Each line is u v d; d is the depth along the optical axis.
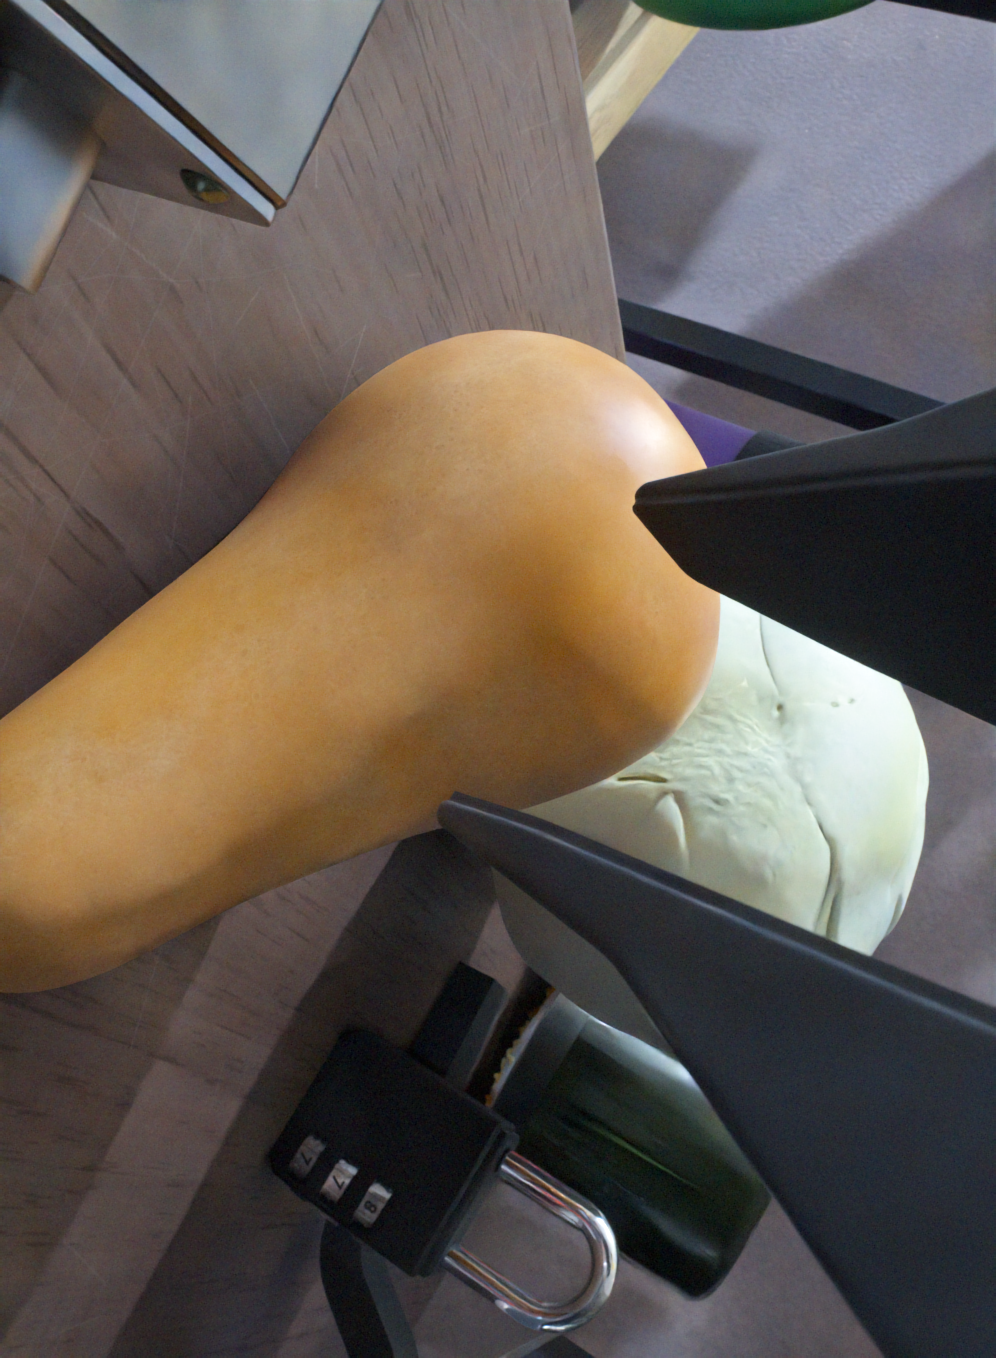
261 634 0.122
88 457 0.129
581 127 0.190
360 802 0.128
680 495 0.102
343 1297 0.284
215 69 0.086
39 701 0.122
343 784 0.125
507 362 0.134
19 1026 0.160
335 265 0.152
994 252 0.859
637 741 0.144
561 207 0.196
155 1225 0.223
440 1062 0.306
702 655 0.144
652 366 0.876
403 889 0.262
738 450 0.616
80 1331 0.214
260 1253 0.280
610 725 0.138
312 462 0.136
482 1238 0.623
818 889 0.219
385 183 0.153
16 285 0.095
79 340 0.121
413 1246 0.242
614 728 0.139
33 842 0.113
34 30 0.073
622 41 0.789
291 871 0.131
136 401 0.132
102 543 0.137
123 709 0.119
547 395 0.131
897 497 0.085
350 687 0.122
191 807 0.118
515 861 0.086
